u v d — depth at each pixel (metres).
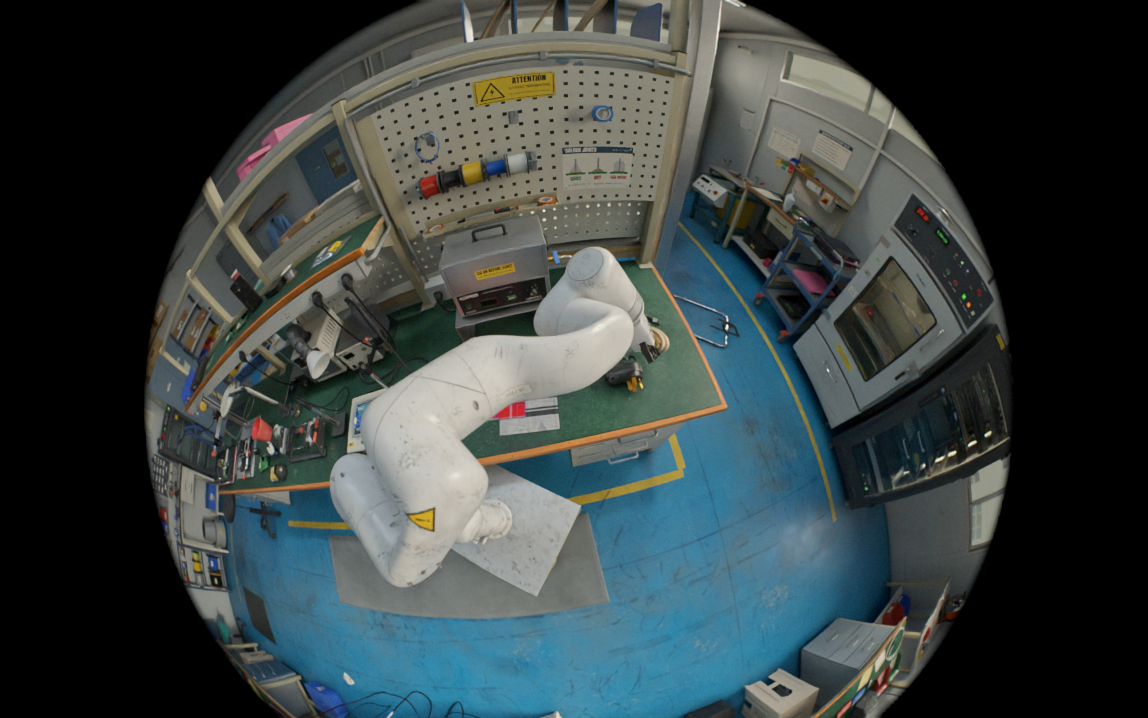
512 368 0.256
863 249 1.047
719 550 1.223
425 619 1.031
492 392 0.248
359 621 0.937
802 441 1.467
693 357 0.798
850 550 1.085
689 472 1.414
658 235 0.882
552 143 0.480
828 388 1.374
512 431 0.700
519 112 0.372
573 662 0.974
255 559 0.874
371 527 0.193
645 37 0.199
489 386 0.244
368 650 0.843
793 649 0.840
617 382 0.733
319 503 1.253
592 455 1.014
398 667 0.832
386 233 0.524
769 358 1.741
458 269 0.549
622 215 0.800
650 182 0.635
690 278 2.068
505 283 0.635
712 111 1.692
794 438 1.478
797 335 1.861
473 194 0.570
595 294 0.340
